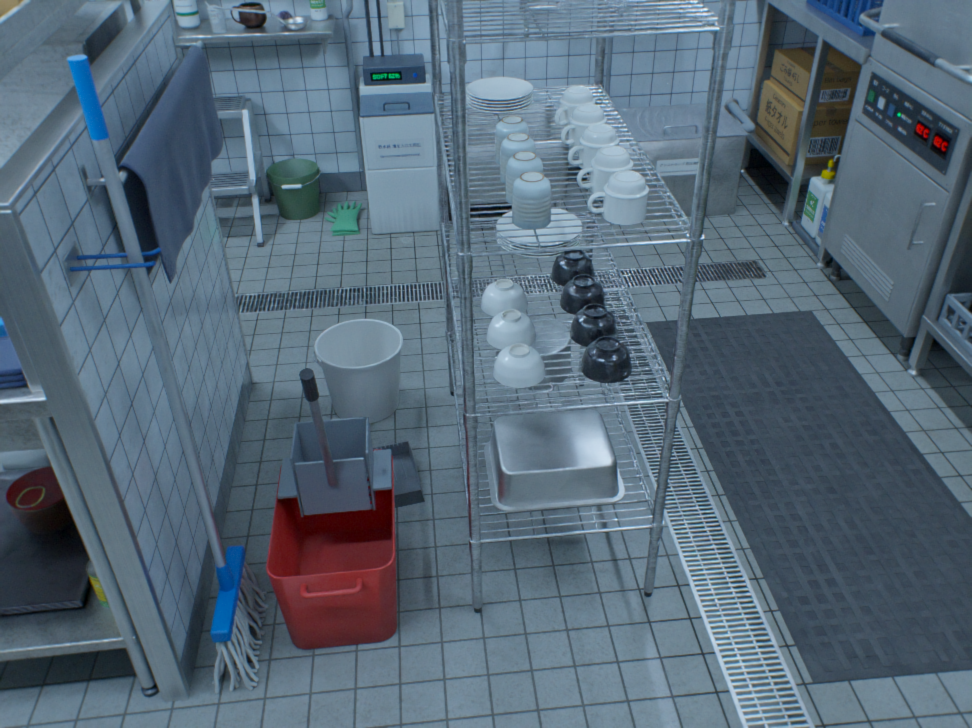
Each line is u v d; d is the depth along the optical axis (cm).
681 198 382.0
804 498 243.2
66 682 200.3
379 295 345.3
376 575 191.5
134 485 170.5
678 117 385.6
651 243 158.9
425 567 225.5
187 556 202.7
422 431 270.1
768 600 215.5
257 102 387.3
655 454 260.7
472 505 192.0
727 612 212.8
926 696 194.1
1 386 148.4
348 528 235.3
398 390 276.8
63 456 156.6
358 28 373.8
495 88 218.7
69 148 151.1
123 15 218.9
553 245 227.9
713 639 206.5
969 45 245.6
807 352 300.5
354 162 407.6
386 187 366.3
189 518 206.5
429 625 210.8
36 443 158.9
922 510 239.0
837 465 254.0
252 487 251.0
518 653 204.0
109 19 208.2
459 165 146.1
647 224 382.8
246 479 253.7
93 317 155.8
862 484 247.5
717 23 138.3
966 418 271.4
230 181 365.7
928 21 263.5
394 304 331.6
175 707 194.5
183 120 194.9
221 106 366.8
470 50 383.8
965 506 240.8
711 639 206.5
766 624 209.8
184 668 194.9
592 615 212.5
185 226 189.3
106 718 192.8
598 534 233.9
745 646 204.9
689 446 262.4
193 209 197.9
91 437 151.7
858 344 304.9
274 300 338.5
